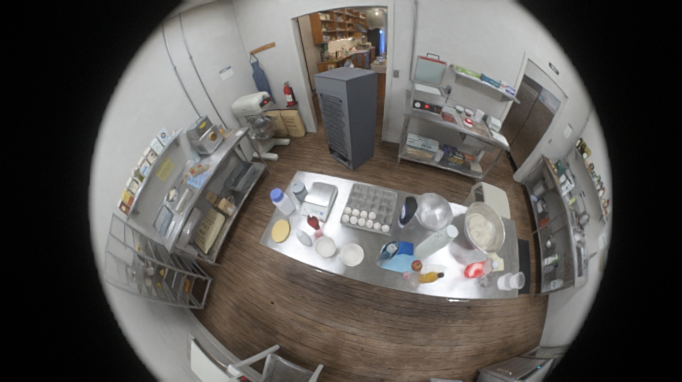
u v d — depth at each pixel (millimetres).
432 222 886
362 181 2214
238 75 1639
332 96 1410
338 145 2082
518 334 771
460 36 801
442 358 972
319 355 1136
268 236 908
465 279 689
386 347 1156
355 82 1245
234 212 1857
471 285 664
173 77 613
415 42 1125
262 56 1589
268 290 1519
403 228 886
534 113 1242
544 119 1006
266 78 1918
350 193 1004
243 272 1623
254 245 1811
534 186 1695
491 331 982
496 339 889
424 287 705
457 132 1990
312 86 3838
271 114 2541
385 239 861
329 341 1226
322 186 995
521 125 1743
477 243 736
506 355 659
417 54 1260
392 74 1618
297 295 1496
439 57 1079
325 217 921
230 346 1068
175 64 512
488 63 899
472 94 1386
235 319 1291
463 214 895
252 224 1971
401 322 1288
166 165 1052
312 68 3464
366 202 961
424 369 938
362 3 794
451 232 518
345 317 1363
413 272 754
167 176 1103
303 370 896
